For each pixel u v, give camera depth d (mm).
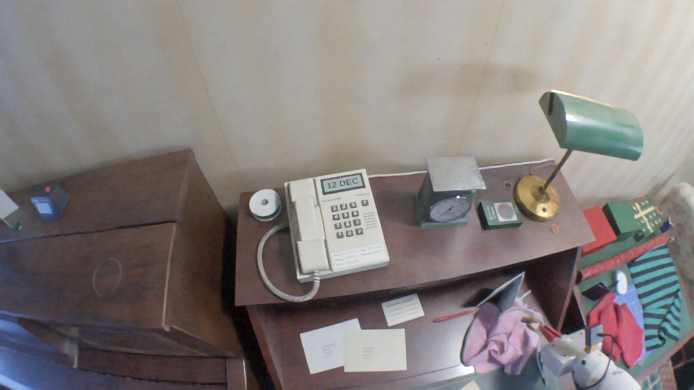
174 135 567
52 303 366
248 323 805
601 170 931
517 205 688
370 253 582
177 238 471
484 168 749
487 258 613
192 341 503
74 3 286
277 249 628
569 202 692
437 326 799
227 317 655
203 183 632
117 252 435
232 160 659
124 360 666
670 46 466
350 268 570
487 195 705
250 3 391
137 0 331
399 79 553
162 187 514
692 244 906
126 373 645
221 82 496
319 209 626
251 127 594
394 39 482
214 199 692
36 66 334
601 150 434
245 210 682
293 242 589
